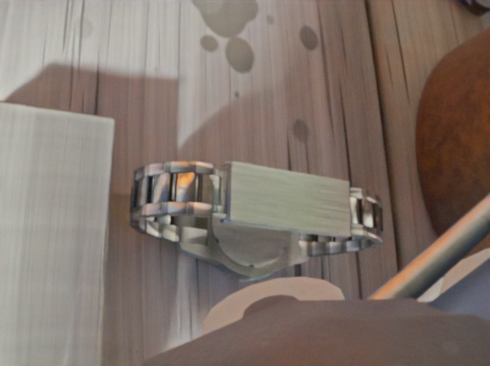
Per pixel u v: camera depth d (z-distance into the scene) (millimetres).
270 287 102
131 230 194
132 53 212
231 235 199
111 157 177
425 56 281
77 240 165
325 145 238
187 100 217
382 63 267
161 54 217
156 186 165
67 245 163
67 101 196
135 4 218
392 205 251
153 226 186
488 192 219
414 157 259
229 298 102
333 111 245
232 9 236
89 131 175
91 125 176
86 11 208
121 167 199
